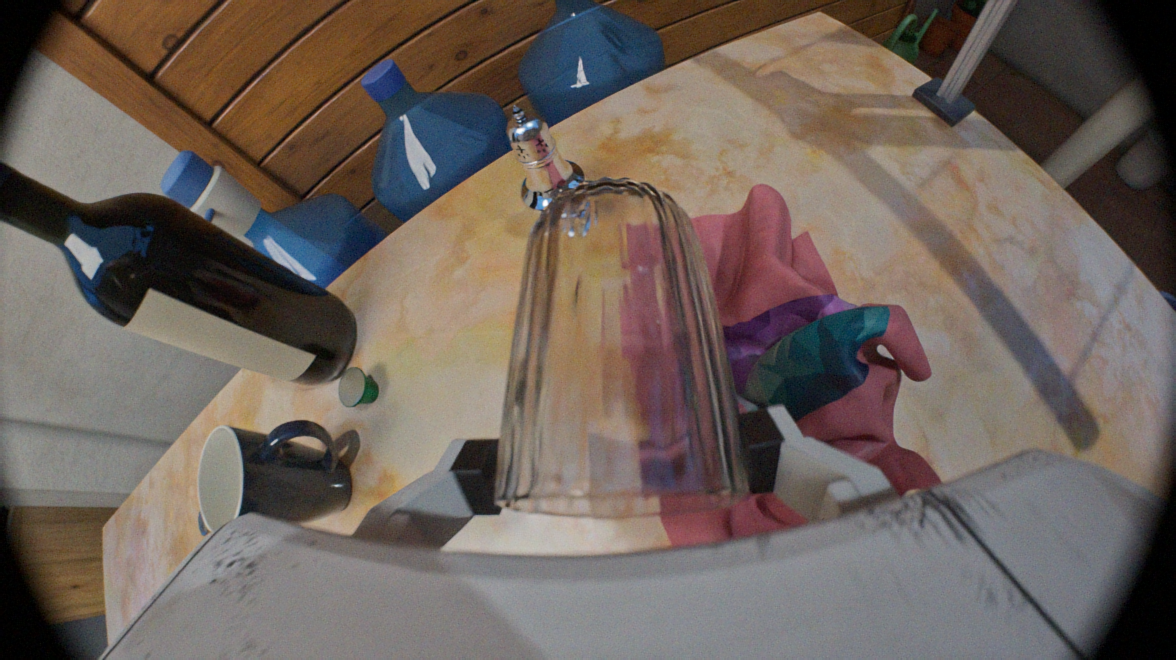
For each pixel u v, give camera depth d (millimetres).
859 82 301
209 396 837
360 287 359
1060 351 166
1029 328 181
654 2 673
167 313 157
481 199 355
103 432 619
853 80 303
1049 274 185
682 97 343
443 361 301
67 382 464
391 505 77
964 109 245
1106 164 699
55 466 453
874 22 997
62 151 257
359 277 365
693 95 341
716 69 349
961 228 224
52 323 377
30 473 387
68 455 497
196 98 367
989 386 182
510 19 583
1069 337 165
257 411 347
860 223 252
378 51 508
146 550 336
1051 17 688
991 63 1006
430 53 565
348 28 445
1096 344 153
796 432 79
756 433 83
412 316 326
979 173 232
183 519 331
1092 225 178
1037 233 198
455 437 275
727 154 304
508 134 222
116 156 325
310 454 245
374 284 354
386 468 280
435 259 342
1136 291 147
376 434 294
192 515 328
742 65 344
